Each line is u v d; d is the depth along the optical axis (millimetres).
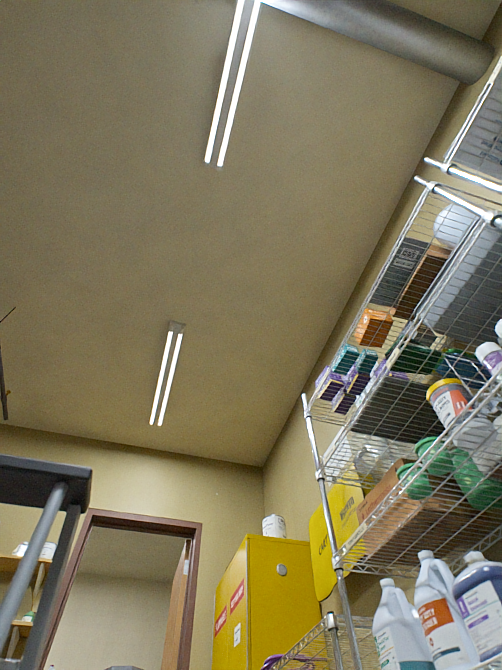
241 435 3765
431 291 1217
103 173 2319
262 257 2660
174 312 2912
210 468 3869
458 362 1262
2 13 1877
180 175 2333
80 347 3091
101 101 2100
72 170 2305
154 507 3365
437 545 1276
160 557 5229
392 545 1270
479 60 1846
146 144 2230
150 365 3216
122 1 1859
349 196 2426
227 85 2033
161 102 2108
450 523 1193
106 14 1886
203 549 3192
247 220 2505
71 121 2154
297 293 2834
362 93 2101
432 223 2020
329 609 2125
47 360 3164
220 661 2355
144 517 3267
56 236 2544
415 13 1777
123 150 2246
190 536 3374
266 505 3638
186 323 2973
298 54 1994
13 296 2805
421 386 1341
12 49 1960
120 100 2099
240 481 3846
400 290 1504
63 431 3683
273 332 3039
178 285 2777
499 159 1204
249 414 3591
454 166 1164
